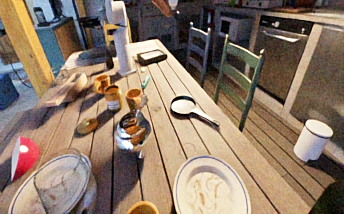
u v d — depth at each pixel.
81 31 3.481
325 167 1.291
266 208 0.361
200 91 0.780
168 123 0.607
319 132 1.196
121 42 0.887
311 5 1.680
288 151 1.427
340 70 1.219
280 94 1.748
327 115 1.351
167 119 0.625
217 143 0.518
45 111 0.708
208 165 0.437
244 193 0.368
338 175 1.233
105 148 0.523
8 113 2.114
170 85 0.848
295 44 1.515
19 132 0.606
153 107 0.694
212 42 3.706
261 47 1.889
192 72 2.864
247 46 2.163
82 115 0.673
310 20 1.352
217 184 0.404
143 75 0.962
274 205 0.366
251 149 0.491
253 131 1.642
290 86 1.640
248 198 0.358
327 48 1.277
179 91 0.792
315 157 1.279
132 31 3.761
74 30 3.195
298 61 1.514
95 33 3.749
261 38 1.869
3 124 1.933
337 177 1.222
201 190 0.394
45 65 1.379
